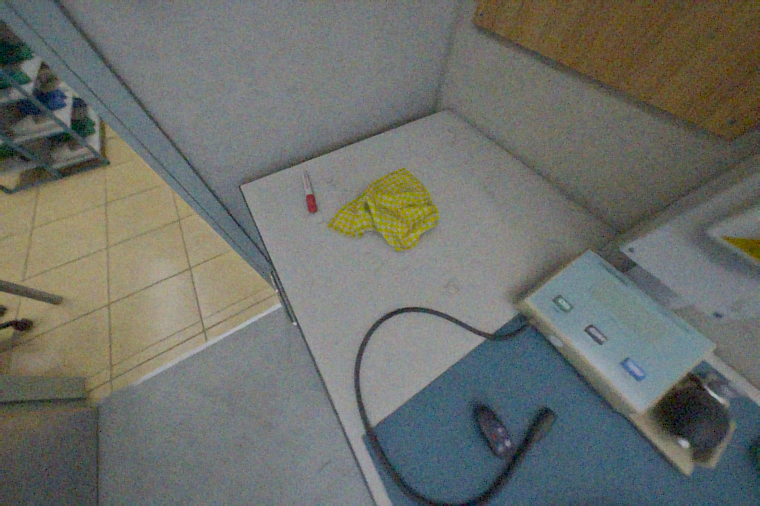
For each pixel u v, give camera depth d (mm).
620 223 514
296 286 449
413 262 479
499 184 596
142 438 1017
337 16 485
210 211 647
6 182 1787
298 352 1199
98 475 955
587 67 439
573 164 542
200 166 559
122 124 425
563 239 512
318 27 482
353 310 427
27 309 1296
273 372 1152
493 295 444
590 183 529
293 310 427
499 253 492
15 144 1566
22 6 296
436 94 785
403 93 712
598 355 350
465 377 372
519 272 470
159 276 1405
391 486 307
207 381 1129
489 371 377
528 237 514
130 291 1355
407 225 524
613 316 365
